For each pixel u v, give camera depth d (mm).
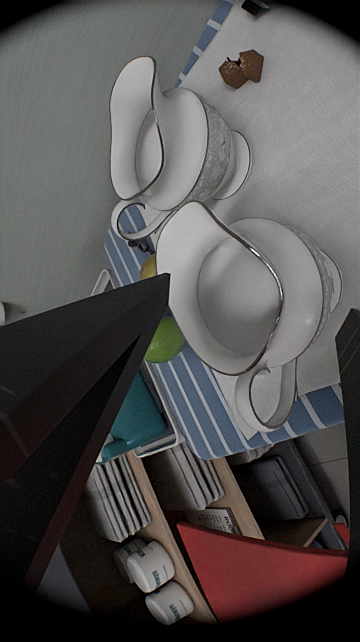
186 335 178
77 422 54
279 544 278
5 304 690
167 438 421
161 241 168
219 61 236
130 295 59
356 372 59
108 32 302
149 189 191
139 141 237
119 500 728
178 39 342
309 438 1146
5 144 371
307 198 198
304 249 135
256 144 224
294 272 134
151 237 355
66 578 526
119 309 53
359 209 171
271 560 280
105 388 57
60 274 687
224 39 227
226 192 246
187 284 182
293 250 137
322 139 182
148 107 203
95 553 927
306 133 190
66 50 302
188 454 892
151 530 753
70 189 491
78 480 51
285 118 200
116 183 220
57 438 52
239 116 232
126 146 224
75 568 869
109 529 702
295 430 230
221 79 239
